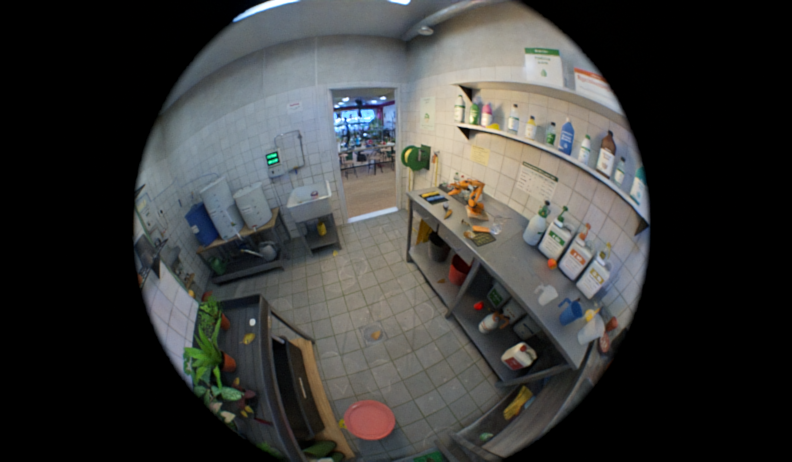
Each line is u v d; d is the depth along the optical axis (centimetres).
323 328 126.2
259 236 202.6
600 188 35.1
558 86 28.0
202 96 53.0
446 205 118.1
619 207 23.0
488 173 119.4
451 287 141.7
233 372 29.3
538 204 83.3
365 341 118.8
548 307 47.5
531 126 61.9
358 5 45.7
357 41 111.4
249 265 159.7
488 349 88.5
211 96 63.8
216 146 106.9
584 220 50.3
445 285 144.1
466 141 129.2
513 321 97.0
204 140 90.4
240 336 47.8
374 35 110.9
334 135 190.7
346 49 115.1
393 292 161.6
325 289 162.7
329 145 185.4
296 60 100.5
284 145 158.7
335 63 123.6
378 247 216.6
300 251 209.5
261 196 151.2
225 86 69.7
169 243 67.4
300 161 179.8
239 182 150.1
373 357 107.1
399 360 104.8
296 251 209.2
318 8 37.2
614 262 27.1
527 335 81.1
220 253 171.1
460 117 106.9
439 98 135.5
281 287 158.9
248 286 151.8
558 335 34.4
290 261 193.4
